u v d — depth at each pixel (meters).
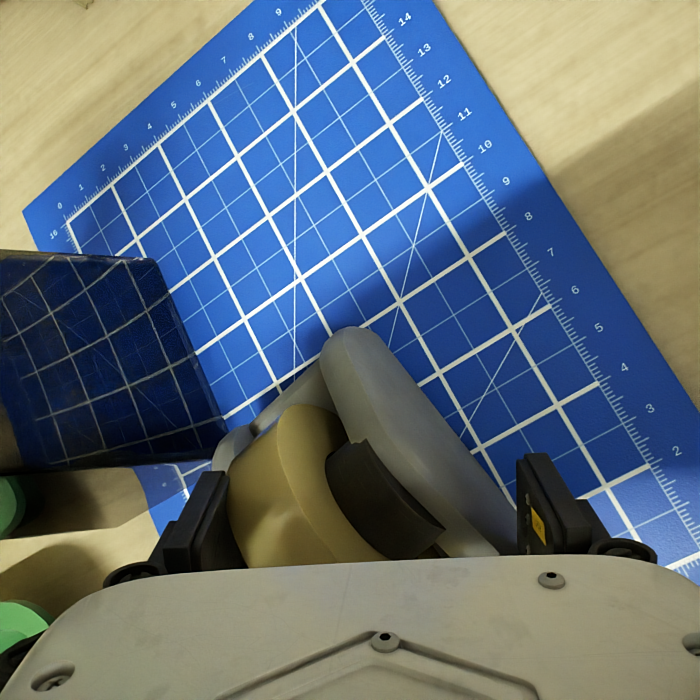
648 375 0.197
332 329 0.237
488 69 0.222
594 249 0.207
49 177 0.296
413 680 0.087
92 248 0.280
